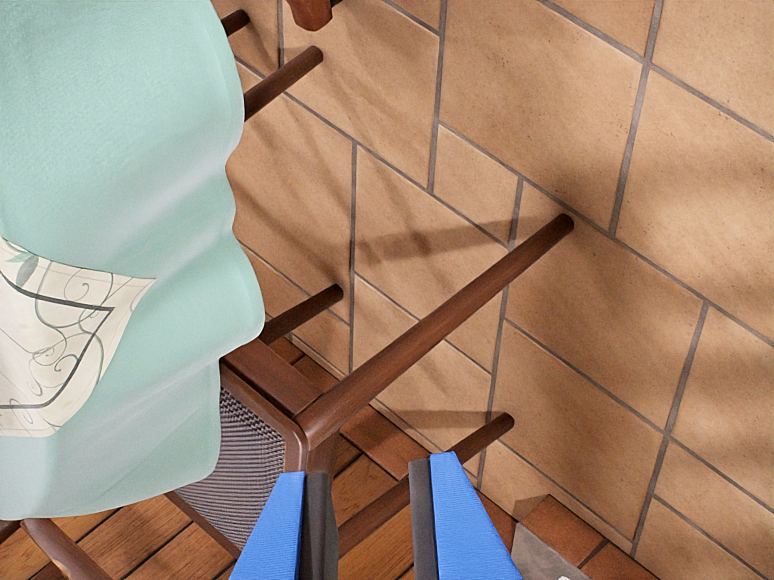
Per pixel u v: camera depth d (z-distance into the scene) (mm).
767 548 2045
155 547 2446
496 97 1903
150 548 2445
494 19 1822
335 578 136
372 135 2147
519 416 2301
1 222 1129
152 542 2451
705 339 1887
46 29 1089
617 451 2167
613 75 1733
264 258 2592
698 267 1818
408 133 2083
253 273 1332
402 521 2484
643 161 1780
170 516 2481
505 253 2083
